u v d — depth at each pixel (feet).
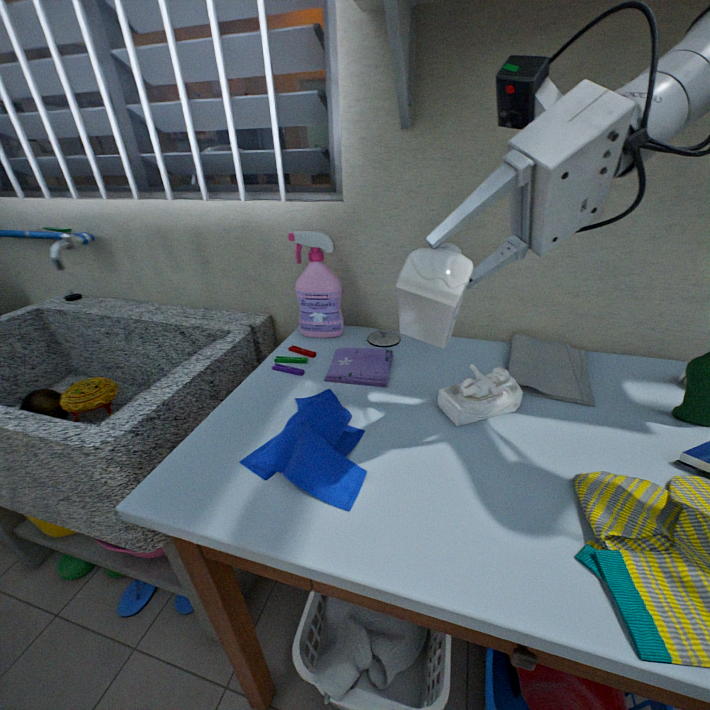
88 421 3.349
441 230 1.090
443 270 1.086
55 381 3.907
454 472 1.659
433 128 2.291
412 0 1.944
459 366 2.468
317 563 1.306
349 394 2.213
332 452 1.655
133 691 3.015
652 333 2.511
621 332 2.567
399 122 2.328
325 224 2.804
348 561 1.310
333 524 1.442
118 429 1.979
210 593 1.954
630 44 1.863
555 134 1.005
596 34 1.881
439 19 2.029
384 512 1.484
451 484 1.600
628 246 2.300
